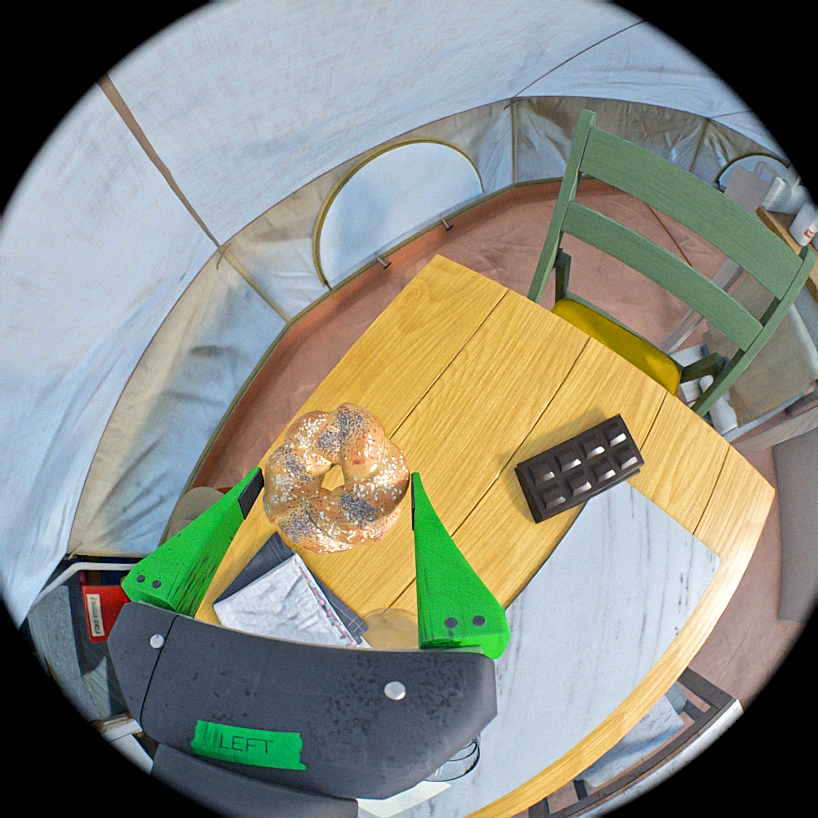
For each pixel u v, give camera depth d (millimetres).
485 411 361
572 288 1148
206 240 642
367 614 316
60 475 406
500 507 326
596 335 581
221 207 527
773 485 713
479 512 329
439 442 361
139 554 950
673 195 290
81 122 81
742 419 529
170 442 967
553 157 1104
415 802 203
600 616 261
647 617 245
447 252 1316
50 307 188
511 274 1220
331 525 173
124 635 64
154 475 941
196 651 68
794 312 287
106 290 308
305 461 182
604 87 634
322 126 433
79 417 423
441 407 373
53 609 1232
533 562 301
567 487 305
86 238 195
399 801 206
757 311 392
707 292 333
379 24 182
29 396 204
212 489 811
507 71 482
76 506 635
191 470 1102
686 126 779
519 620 281
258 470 189
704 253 1066
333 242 1035
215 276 842
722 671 535
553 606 278
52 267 160
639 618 248
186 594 99
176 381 896
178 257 537
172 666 60
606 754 384
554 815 199
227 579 358
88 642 1077
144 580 92
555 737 216
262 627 317
